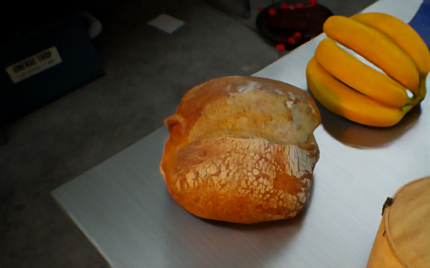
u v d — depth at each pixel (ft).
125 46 7.409
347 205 1.722
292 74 2.201
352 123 1.991
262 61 7.131
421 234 1.141
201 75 6.936
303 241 1.628
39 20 5.994
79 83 6.702
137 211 1.716
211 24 7.768
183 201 1.581
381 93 1.862
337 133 1.955
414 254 1.104
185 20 7.851
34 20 5.995
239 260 1.584
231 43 7.429
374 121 1.919
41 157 5.943
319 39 2.374
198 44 7.422
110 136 6.163
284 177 1.551
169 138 1.661
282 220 1.684
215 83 1.679
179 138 1.612
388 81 1.851
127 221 1.688
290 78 2.183
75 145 6.068
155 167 1.848
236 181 1.515
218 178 1.514
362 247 1.610
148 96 6.654
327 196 1.749
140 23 7.809
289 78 2.183
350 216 1.692
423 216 1.176
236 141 1.512
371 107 1.901
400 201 1.202
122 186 1.790
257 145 1.512
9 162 5.895
